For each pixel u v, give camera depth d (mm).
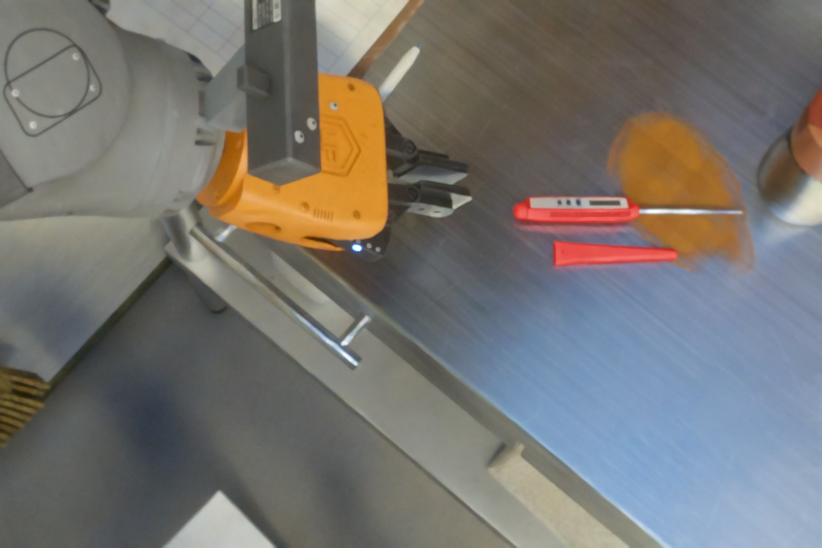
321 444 1860
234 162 823
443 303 985
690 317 984
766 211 1007
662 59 1040
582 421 962
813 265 996
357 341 1645
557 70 1037
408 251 996
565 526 1569
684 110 1028
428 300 986
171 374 1885
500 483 1599
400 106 1028
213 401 1875
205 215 1687
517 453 1572
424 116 1025
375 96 888
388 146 901
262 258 1672
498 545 1824
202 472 1848
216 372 1886
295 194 836
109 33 728
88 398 1875
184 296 1916
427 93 1031
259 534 983
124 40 777
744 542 940
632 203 994
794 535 942
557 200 995
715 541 940
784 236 1002
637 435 960
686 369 973
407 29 1045
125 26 1040
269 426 1866
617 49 1042
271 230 858
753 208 1007
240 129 801
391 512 1835
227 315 1909
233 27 1041
